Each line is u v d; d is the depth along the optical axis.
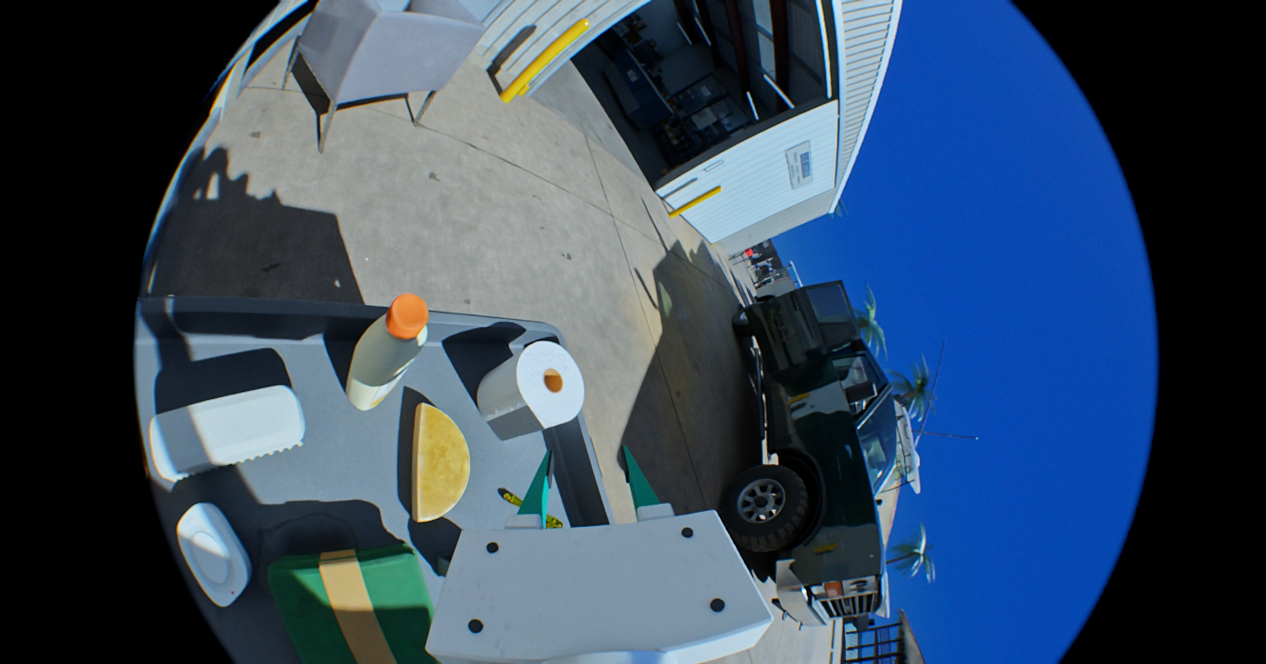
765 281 17.457
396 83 0.669
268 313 0.135
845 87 2.540
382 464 0.246
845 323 3.918
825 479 2.203
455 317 0.327
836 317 4.062
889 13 1.189
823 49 2.037
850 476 2.081
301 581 0.096
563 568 0.111
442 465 0.286
